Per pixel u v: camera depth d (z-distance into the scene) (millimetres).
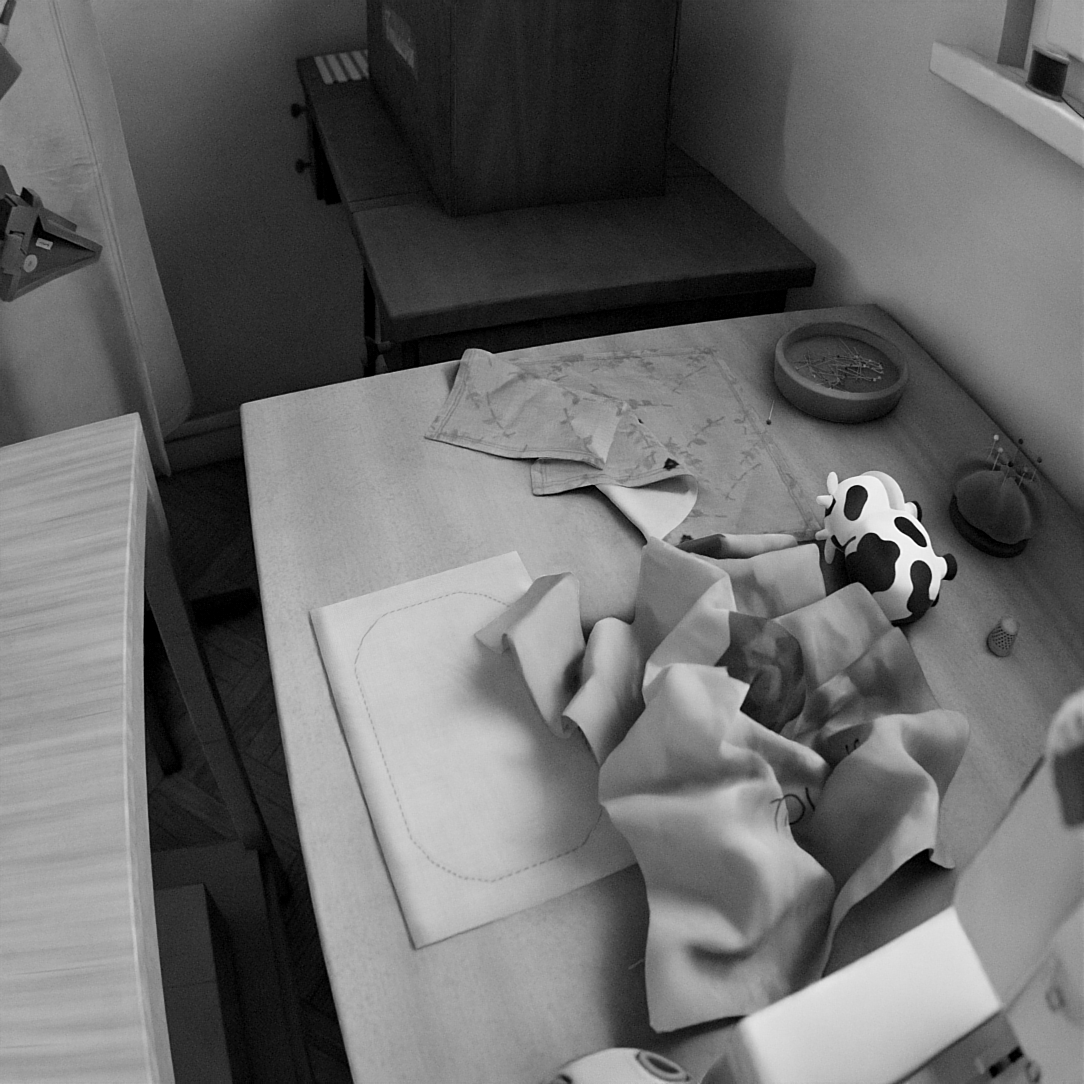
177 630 767
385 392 647
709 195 890
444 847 397
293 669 468
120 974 352
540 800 417
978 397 689
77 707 457
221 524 1640
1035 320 601
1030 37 546
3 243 392
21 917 363
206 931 836
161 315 1024
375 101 1100
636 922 375
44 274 462
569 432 598
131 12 1162
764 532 554
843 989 267
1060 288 565
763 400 658
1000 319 641
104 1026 332
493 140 781
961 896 208
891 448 625
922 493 590
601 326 770
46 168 771
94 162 803
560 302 728
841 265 844
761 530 555
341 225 1561
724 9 920
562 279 735
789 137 873
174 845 1169
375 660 473
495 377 644
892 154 721
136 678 511
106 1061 320
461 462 593
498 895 381
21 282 448
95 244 491
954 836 401
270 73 1329
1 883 374
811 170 852
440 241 782
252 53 1294
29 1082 303
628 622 500
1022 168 570
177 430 1688
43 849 392
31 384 880
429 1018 340
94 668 478
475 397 640
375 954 359
